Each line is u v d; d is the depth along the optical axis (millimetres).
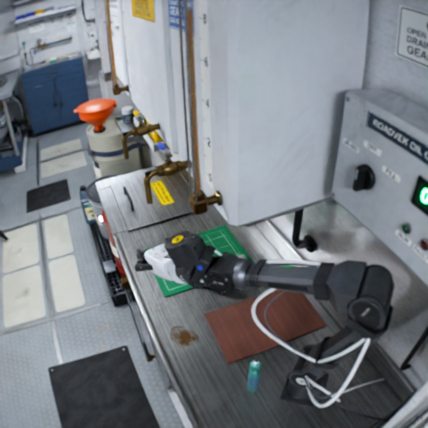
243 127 592
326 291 561
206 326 986
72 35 3776
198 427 741
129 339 1924
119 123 2214
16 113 4026
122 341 1912
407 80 551
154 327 983
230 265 670
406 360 665
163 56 803
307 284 576
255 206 708
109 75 2514
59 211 2853
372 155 557
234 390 830
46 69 3616
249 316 1005
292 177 706
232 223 718
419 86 531
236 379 855
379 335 539
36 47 3596
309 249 1023
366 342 531
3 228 2694
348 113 578
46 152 3709
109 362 1797
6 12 3195
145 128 985
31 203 2954
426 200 469
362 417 741
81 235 2614
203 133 708
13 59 3603
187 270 709
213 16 514
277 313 1009
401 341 750
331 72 598
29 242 2554
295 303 1034
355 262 574
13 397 1567
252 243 1244
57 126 4093
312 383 690
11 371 1695
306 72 577
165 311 1027
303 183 729
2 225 2726
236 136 600
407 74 545
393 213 549
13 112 3998
